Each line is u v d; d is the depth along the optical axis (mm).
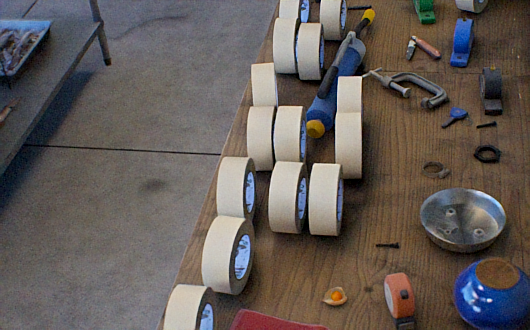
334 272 1418
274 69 1762
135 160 3176
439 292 1361
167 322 1207
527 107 1745
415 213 1517
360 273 1411
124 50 3859
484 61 1901
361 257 1441
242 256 1416
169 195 2991
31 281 2706
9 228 2926
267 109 1599
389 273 1405
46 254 2802
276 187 1427
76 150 3263
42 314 2586
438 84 1844
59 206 2998
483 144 1660
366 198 1562
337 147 1527
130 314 2553
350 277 1406
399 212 1523
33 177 3149
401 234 1477
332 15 1948
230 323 1349
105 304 2596
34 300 2637
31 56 3388
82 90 3613
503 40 1966
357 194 1573
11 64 3300
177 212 2913
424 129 1717
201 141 3236
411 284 1381
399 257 1432
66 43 3484
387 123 1745
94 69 3746
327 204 1406
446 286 1370
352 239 1478
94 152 3241
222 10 4087
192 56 3760
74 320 2554
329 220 1415
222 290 1352
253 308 1370
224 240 1324
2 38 3452
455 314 1322
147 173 3105
